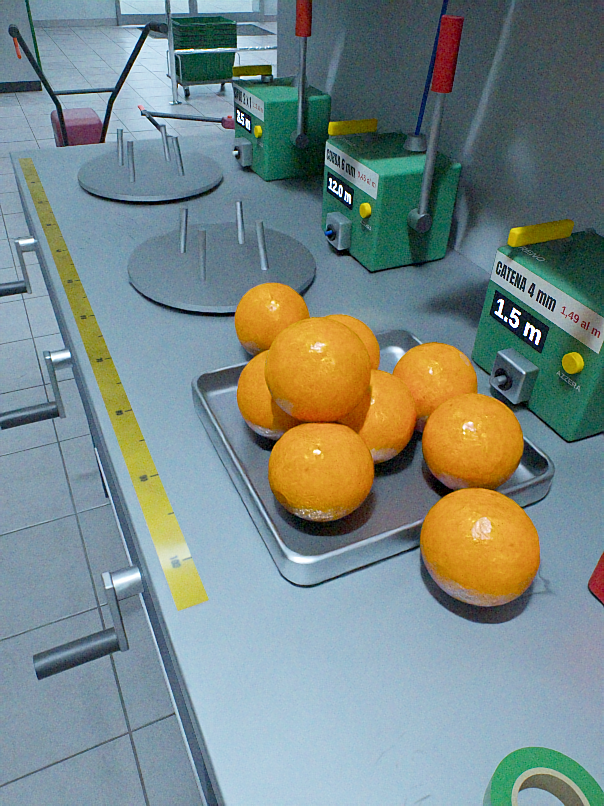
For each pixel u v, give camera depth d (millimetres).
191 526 485
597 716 381
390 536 448
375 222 787
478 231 841
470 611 435
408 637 418
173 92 4831
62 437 1860
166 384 624
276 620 424
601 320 507
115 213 952
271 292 617
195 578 447
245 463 532
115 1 7444
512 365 587
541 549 480
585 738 371
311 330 448
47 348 2218
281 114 1023
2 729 1209
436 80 685
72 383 2066
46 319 2367
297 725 371
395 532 450
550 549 480
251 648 408
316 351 440
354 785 346
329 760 356
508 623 429
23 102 4757
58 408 821
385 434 490
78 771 1156
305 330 450
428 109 875
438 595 444
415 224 783
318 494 439
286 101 1015
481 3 742
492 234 818
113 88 2454
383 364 655
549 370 573
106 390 612
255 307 613
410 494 511
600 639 422
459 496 419
